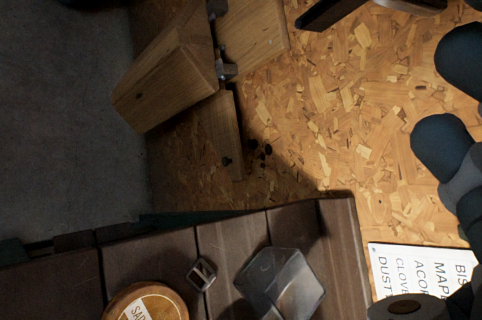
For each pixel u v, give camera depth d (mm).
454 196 142
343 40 547
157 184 1259
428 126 151
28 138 1119
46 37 1194
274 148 706
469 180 134
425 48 445
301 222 578
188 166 1038
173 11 1034
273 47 650
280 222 553
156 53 785
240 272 498
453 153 141
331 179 590
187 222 934
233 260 495
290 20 639
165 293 404
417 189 469
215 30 810
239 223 509
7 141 1086
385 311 133
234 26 747
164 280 434
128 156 1292
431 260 455
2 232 1045
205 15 758
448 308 128
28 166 1108
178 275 446
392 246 500
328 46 572
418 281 472
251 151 771
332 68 569
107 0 1335
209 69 742
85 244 968
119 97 1013
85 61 1255
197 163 988
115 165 1260
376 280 527
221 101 762
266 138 724
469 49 128
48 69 1182
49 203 1125
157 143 1226
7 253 632
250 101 759
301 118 636
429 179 454
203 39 742
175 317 406
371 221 532
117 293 397
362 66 523
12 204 1069
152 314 392
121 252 411
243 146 795
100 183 1222
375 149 516
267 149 722
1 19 1126
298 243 567
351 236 540
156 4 1133
